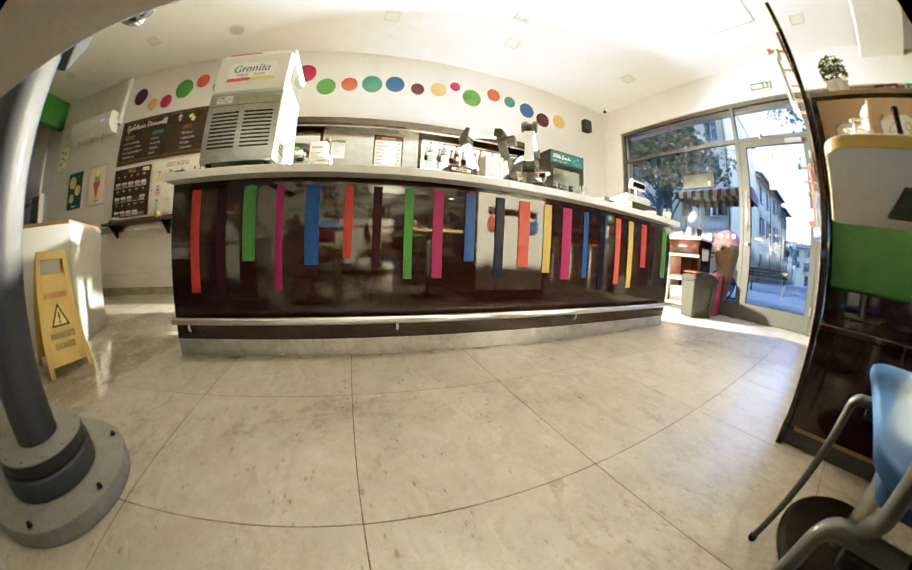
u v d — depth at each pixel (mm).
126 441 445
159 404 679
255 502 453
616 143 4188
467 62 3329
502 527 478
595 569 342
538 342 1775
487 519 502
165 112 2237
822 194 382
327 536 417
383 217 1388
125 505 264
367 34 2625
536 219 1659
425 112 3445
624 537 402
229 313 1201
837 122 352
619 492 537
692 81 2541
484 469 670
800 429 440
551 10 2081
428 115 3465
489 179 1420
